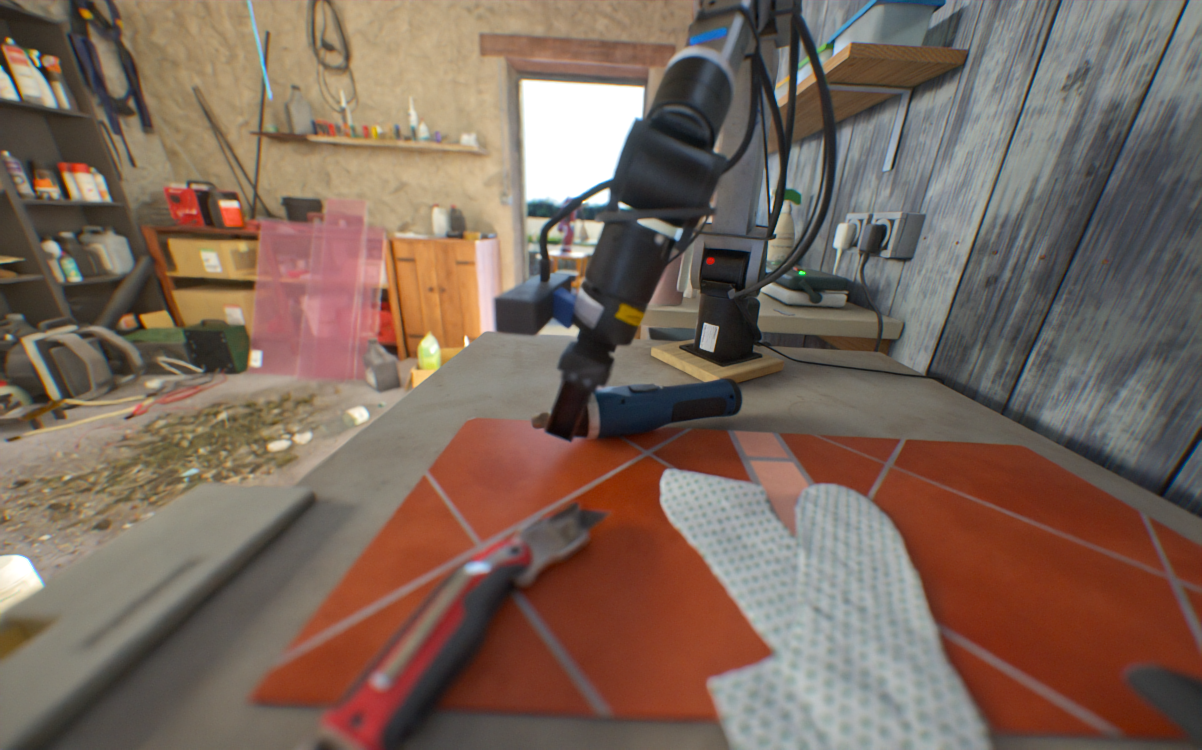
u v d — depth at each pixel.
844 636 0.189
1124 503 0.309
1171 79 0.391
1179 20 0.391
